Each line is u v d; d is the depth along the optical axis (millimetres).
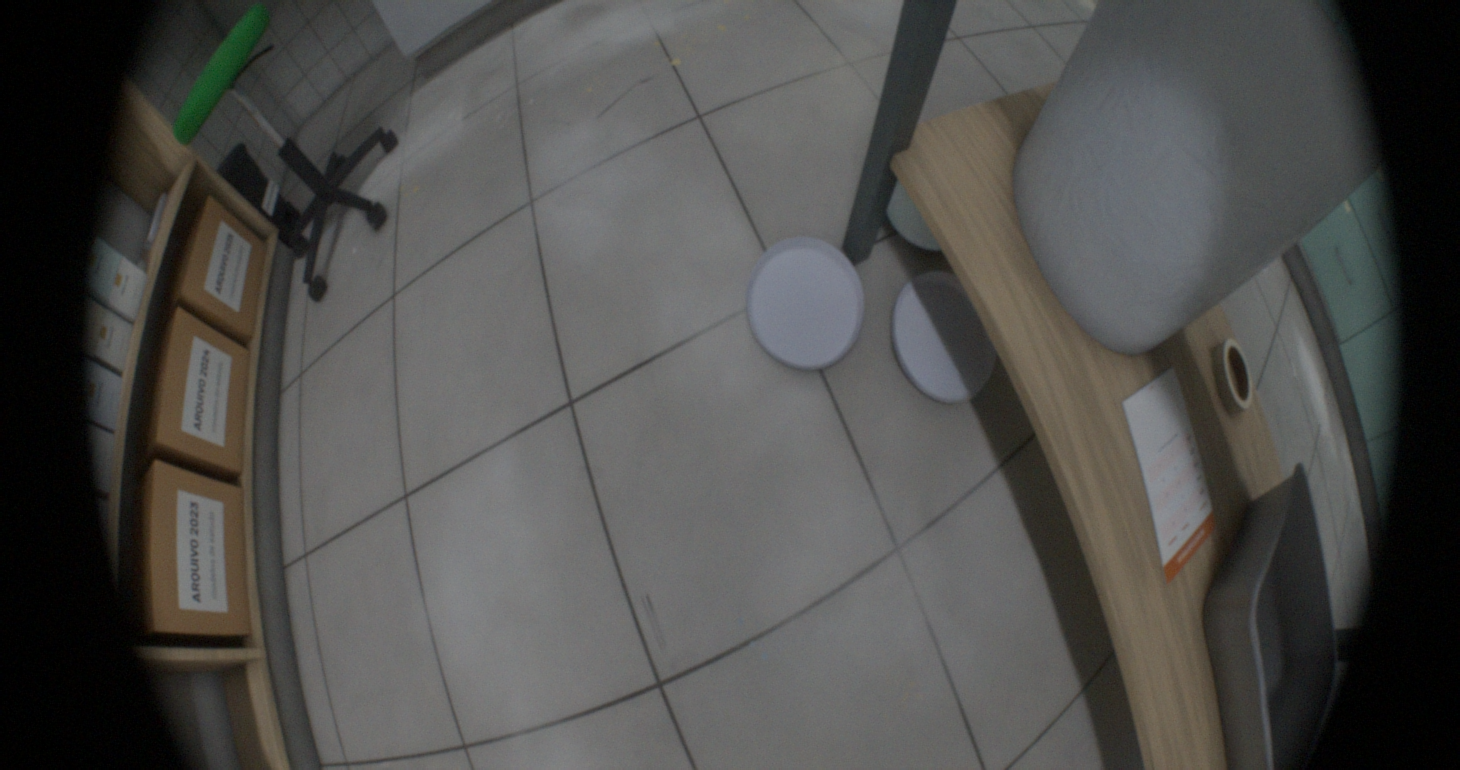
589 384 661
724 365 665
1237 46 128
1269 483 312
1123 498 344
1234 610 224
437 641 520
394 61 1081
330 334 716
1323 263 525
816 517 588
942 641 517
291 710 392
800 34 934
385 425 643
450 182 830
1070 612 507
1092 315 387
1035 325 415
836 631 534
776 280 698
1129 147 264
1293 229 148
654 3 1009
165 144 305
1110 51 258
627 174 797
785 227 744
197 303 416
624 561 573
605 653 529
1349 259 405
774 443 625
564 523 591
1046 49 960
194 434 364
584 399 654
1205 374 381
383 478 609
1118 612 304
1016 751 442
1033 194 423
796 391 649
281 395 668
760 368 662
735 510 595
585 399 654
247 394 543
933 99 856
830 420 633
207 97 297
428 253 766
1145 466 349
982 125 514
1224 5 125
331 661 481
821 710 497
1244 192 171
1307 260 601
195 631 240
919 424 625
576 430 638
